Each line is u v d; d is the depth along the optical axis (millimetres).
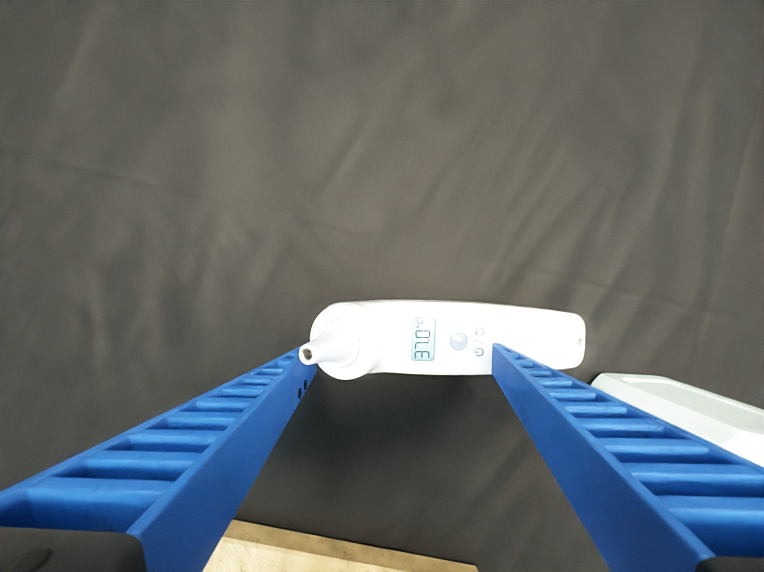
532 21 189
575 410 97
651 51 192
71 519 68
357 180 187
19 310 182
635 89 192
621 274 195
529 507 196
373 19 185
